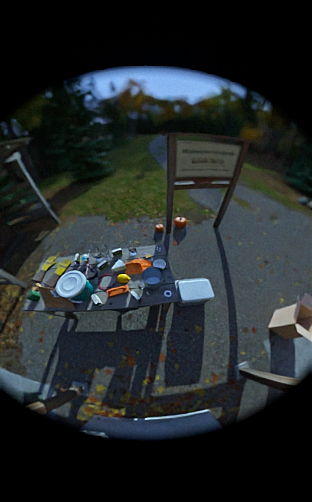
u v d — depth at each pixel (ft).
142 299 2.718
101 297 2.815
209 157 4.289
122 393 2.803
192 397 2.537
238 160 4.295
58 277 3.215
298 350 2.642
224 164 4.530
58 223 10.072
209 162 4.479
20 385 2.438
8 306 5.095
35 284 3.057
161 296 2.729
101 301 2.747
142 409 2.367
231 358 3.259
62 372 3.221
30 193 7.485
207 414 1.807
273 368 2.558
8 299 5.386
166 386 2.925
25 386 2.460
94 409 2.298
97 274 3.242
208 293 4.063
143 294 2.797
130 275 3.167
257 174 18.178
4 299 5.390
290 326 2.745
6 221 8.862
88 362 3.572
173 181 5.105
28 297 2.540
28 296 2.559
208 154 4.180
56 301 2.637
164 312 4.530
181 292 4.200
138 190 13.291
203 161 4.447
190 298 4.022
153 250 3.672
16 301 5.320
